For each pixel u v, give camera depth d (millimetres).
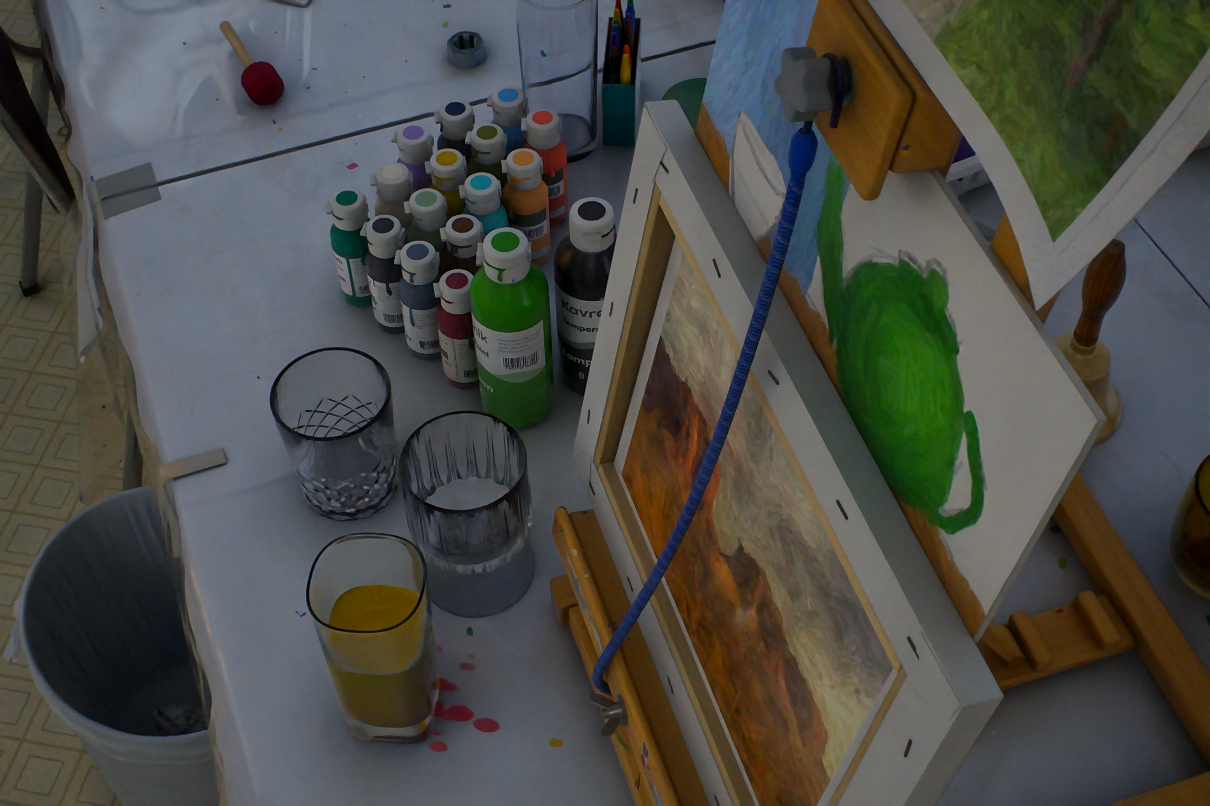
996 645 952
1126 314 1190
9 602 1889
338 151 1315
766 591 761
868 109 556
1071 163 473
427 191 1141
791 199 611
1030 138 491
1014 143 498
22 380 2109
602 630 902
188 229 1259
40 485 1998
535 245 1210
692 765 859
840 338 663
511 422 1120
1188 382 1147
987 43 511
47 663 1512
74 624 1627
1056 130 481
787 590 738
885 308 623
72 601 1618
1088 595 1003
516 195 1175
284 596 1040
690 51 1393
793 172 603
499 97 1206
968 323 567
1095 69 467
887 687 658
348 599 927
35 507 1977
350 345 1180
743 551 780
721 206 744
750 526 769
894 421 629
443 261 1141
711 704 845
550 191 1226
